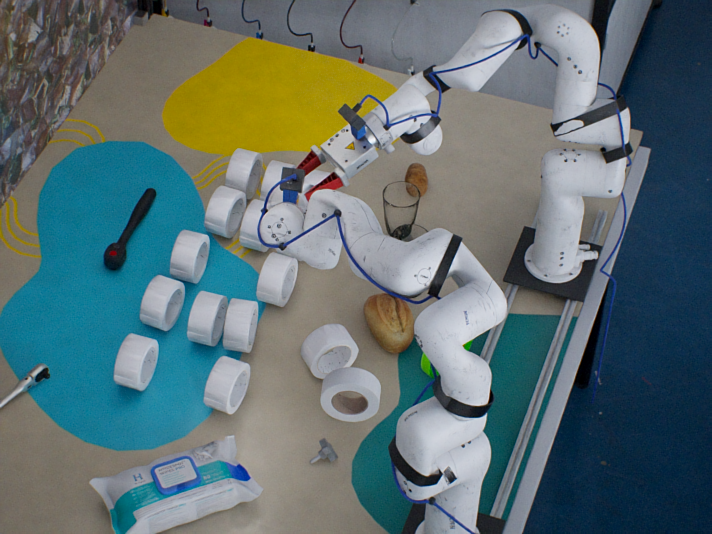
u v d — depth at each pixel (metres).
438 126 3.547
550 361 3.623
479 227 3.923
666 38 5.892
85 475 3.400
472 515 3.167
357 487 3.399
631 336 4.926
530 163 4.079
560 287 3.761
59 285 3.757
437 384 2.964
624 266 5.121
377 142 3.487
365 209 3.060
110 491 3.313
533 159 4.089
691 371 4.840
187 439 3.470
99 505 3.350
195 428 3.491
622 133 3.548
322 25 5.052
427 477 2.990
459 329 2.871
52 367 3.592
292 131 4.133
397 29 4.968
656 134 5.542
